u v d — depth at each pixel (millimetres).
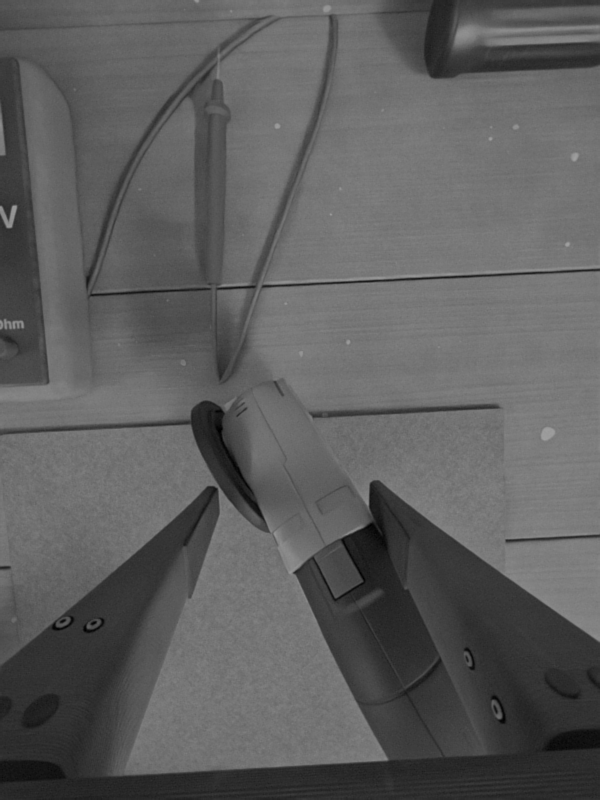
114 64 203
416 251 212
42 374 176
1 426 217
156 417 217
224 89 204
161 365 215
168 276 212
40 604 222
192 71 204
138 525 219
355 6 197
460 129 207
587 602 228
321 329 215
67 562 220
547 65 191
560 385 218
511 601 69
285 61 204
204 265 211
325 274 212
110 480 217
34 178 174
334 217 210
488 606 68
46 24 198
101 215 209
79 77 203
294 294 213
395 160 208
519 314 215
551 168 209
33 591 221
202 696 227
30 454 215
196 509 117
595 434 221
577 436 221
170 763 230
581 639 60
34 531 219
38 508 218
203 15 197
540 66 192
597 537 226
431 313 215
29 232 172
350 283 213
